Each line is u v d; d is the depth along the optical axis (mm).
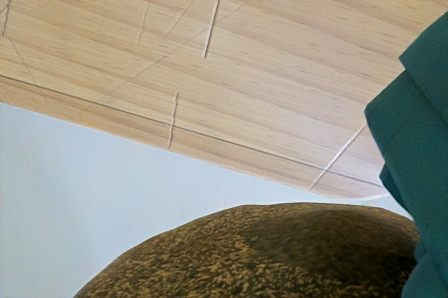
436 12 122
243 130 145
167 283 57
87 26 136
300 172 150
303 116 141
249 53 134
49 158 192
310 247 56
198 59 137
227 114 144
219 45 134
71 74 144
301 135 144
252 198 188
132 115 148
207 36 133
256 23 130
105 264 215
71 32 138
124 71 141
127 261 62
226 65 136
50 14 136
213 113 144
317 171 149
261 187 185
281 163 149
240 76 137
